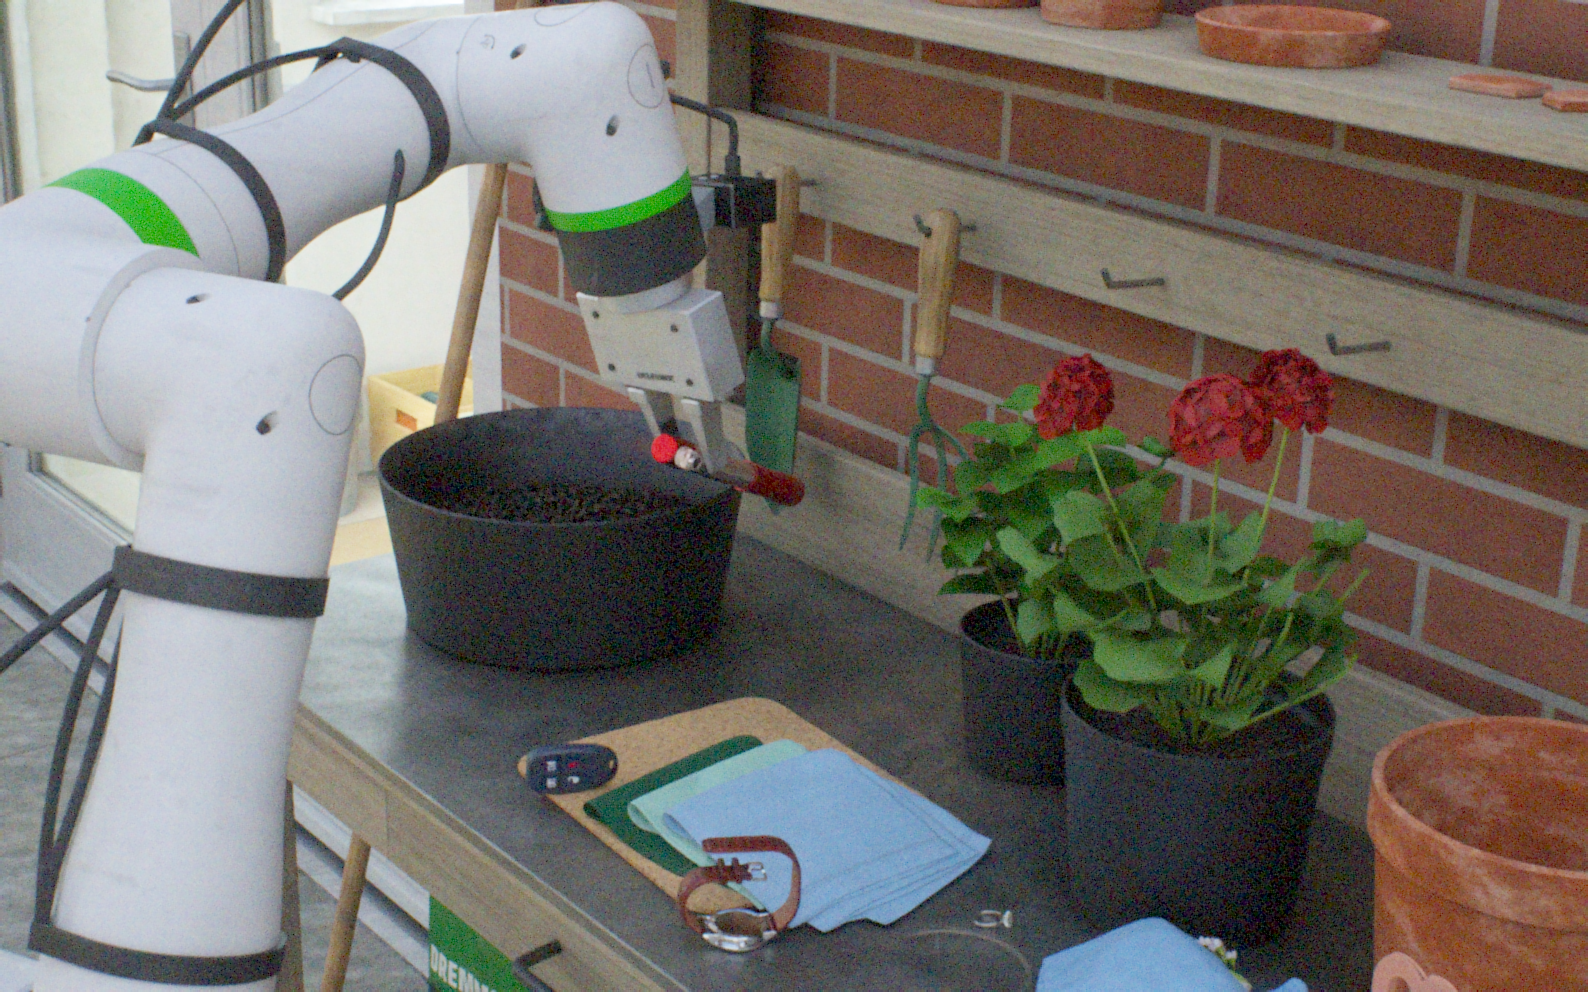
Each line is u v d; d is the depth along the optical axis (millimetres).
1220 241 1595
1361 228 1574
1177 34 1555
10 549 4173
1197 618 1459
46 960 1197
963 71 1859
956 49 1861
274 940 1228
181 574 1178
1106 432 1550
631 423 2012
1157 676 1317
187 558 1179
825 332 2066
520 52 1547
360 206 1525
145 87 3149
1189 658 1344
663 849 1514
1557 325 1401
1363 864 1539
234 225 1379
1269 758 1368
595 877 1495
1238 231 1661
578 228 1578
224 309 1191
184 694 1183
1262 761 1367
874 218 1884
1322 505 1647
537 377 2479
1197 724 1423
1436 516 1570
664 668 1813
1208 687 1443
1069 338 1820
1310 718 1469
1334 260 1598
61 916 1195
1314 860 1542
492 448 1999
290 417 1185
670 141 1576
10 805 3393
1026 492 1573
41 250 1244
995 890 1493
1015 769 1636
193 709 1184
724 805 1519
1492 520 1534
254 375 1177
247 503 1179
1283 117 1610
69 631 3997
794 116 2043
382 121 1520
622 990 1482
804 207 1955
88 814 1203
